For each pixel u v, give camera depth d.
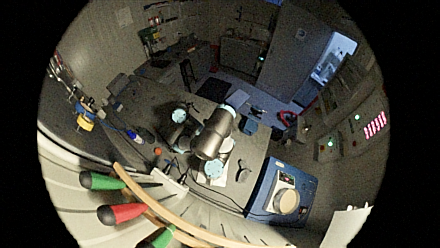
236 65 2.353
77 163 0.074
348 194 0.169
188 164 0.663
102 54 0.577
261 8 1.150
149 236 0.063
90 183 0.061
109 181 0.101
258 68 2.415
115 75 0.932
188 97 0.917
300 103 2.103
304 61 1.144
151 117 0.817
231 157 0.691
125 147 0.542
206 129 0.291
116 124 0.778
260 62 2.020
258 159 0.685
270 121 1.885
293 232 0.295
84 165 0.092
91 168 0.110
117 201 0.116
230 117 0.316
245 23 1.670
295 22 0.720
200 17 1.629
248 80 2.407
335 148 0.423
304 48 0.972
